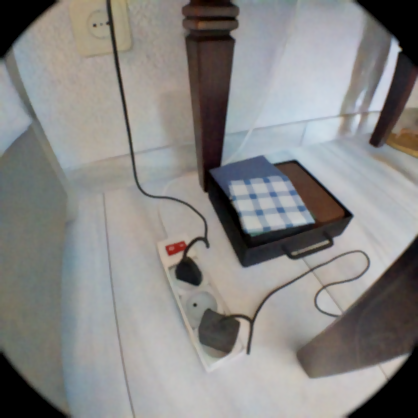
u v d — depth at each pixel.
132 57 0.333
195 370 0.247
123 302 0.305
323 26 0.401
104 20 0.282
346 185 0.487
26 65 0.278
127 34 0.301
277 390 0.229
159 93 0.388
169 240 0.333
